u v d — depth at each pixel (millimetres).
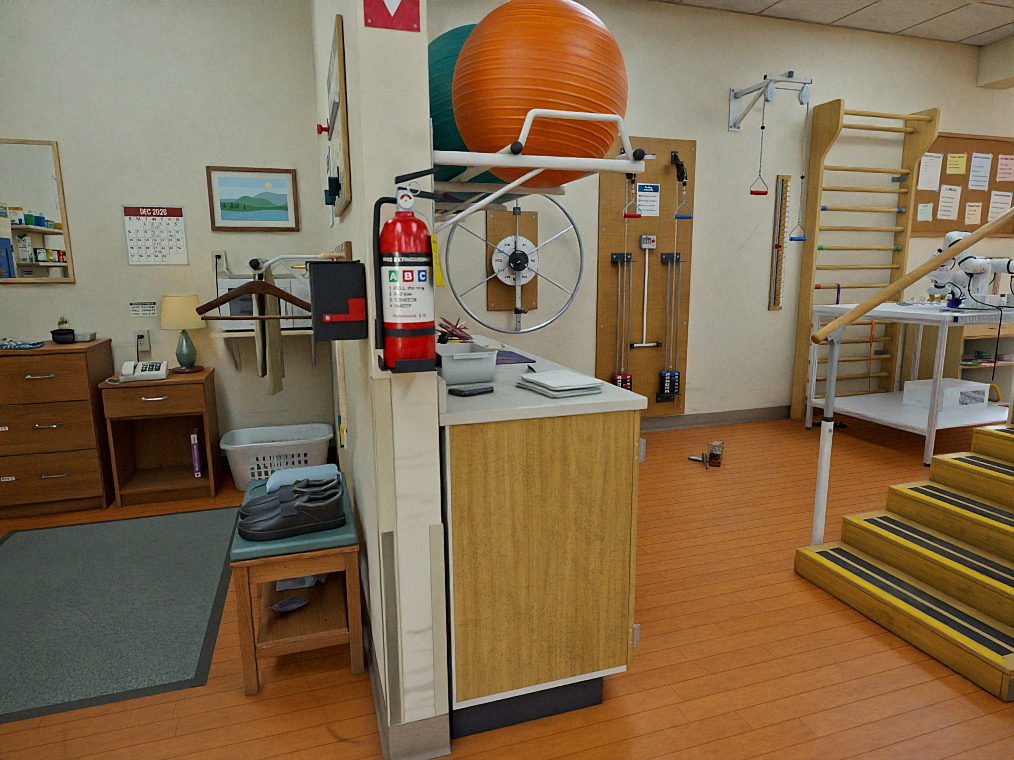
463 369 1761
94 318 3376
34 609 2231
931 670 1872
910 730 1632
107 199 3303
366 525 1830
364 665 1912
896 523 2429
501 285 4030
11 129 3127
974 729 1634
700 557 2605
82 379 3012
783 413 4940
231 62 3372
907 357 5169
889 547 2308
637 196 4219
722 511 3089
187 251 3455
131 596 2315
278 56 3436
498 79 1436
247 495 2093
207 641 2033
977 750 1563
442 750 1562
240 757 1556
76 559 2613
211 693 1790
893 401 4472
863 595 2162
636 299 4349
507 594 1564
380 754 1562
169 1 3240
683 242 4387
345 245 1684
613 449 1588
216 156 3425
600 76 1454
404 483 1421
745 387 4788
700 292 4522
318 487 1917
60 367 2976
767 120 4453
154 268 3424
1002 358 5004
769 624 2116
